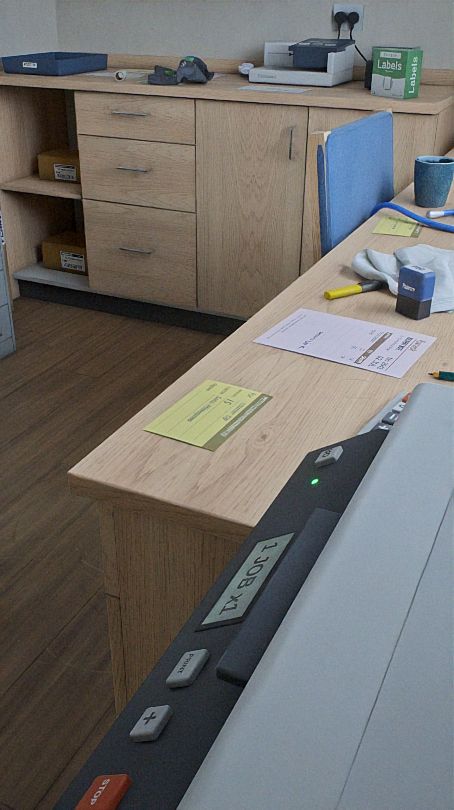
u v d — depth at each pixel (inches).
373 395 35.82
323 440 32.19
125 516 30.15
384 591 12.87
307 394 35.85
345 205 62.44
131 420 33.53
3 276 104.30
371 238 58.64
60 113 129.28
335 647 11.77
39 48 123.15
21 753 52.15
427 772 9.87
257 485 29.21
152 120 103.49
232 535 27.60
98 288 119.39
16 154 121.60
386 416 32.51
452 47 102.60
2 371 104.05
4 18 114.94
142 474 29.80
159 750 12.03
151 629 32.40
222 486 29.13
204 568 29.49
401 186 93.18
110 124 106.44
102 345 111.97
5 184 119.48
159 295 115.06
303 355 39.68
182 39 117.79
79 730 53.81
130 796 11.34
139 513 29.74
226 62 115.16
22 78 108.31
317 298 47.07
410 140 90.50
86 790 12.09
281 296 47.32
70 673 58.27
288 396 35.65
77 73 113.20
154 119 103.31
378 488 15.54
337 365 38.66
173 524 29.20
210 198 104.72
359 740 10.31
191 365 106.27
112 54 122.41
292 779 9.79
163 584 30.88
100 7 121.23
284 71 101.31
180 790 11.06
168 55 119.81
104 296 121.94
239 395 35.54
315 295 47.53
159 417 33.73
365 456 19.05
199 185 104.60
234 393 35.71
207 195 104.72
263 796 9.58
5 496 78.48
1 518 75.20
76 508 76.78
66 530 73.64
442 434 17.47
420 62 89.42
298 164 97.48
